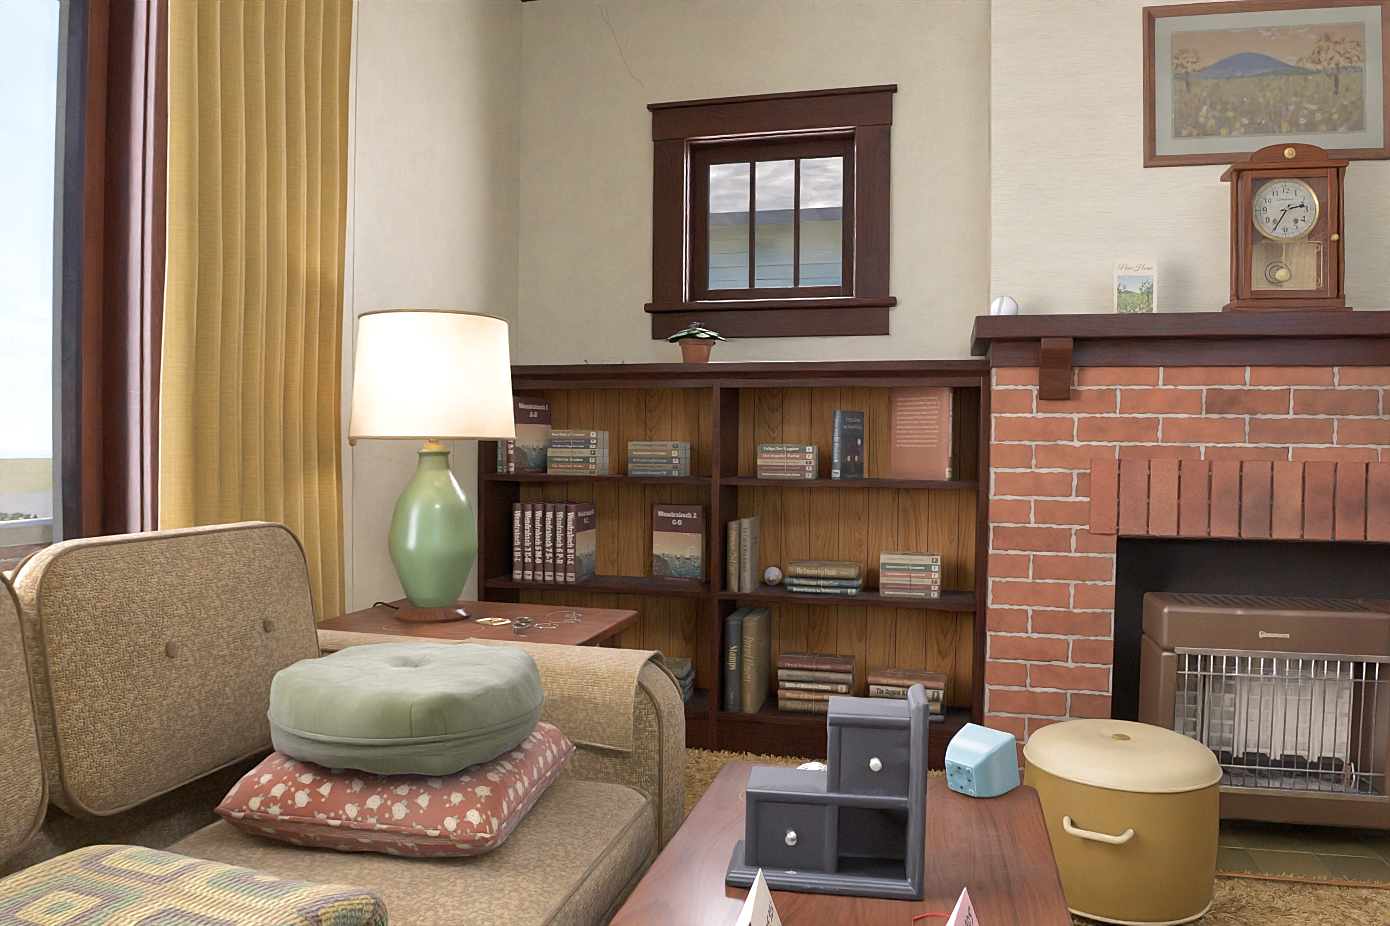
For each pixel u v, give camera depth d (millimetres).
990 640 2667
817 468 3070
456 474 3048
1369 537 2399
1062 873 1897
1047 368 2565
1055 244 2772
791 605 3200
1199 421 2512
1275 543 2700
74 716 1164
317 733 1153
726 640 2996
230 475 1868
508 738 1227
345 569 2483
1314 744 2330
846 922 1062
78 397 1801
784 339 3219
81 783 1161
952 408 2874
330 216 2162
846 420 2955
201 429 1812
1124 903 1826
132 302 1820
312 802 1175
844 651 3158
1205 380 2505
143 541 1320
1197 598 2377
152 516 1830
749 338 3250
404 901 1082
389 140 2636
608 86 3357
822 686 2967
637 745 1528
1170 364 2509
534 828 1292
